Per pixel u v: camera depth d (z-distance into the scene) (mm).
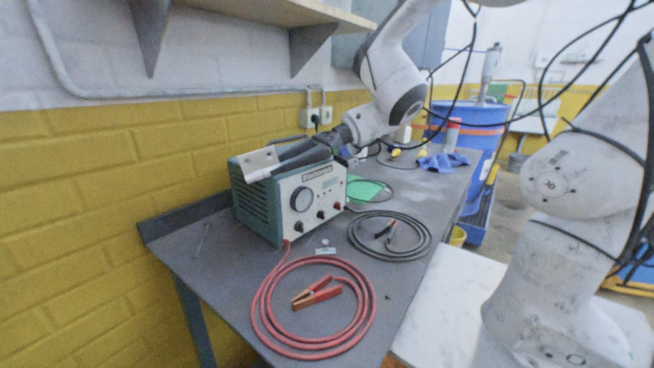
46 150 464
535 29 3482
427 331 474
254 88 771
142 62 547
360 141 541
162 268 703
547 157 307
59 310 540
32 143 448
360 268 550
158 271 696
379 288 498
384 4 878
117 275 614
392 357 444
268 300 460
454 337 464
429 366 417
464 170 1143
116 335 648
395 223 687
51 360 550
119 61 516
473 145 1785
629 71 287
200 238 625
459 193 913
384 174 1088
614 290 1606
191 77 637
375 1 892
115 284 616
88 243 551
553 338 397
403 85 449
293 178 553
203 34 634
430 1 402
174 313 771
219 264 559
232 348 1035
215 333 934
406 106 463
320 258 579
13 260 465
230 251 600
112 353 652
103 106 513
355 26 797
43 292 511
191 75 636
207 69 665
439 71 2573
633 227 250
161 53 572
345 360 371
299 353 373
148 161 606
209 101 691
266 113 865
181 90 604
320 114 1062
